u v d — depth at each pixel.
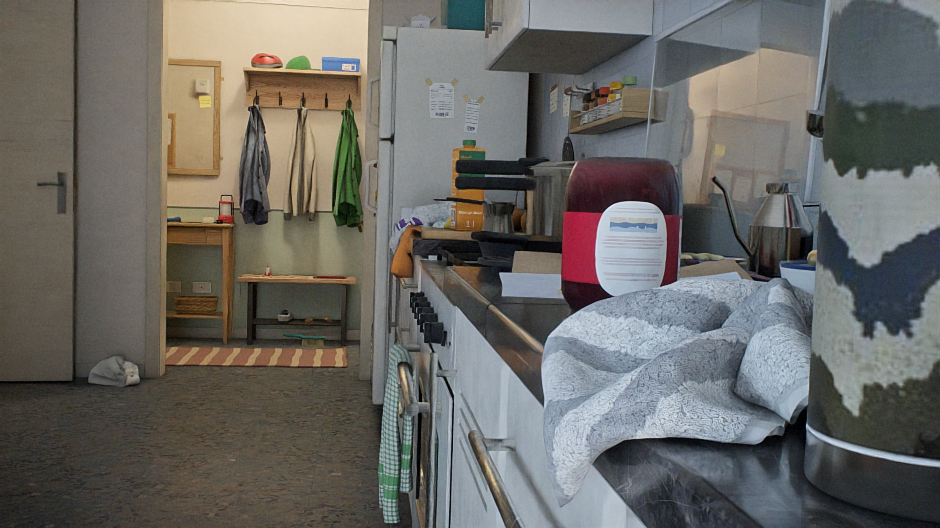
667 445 0.377
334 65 6.204
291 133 6.381
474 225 2.371
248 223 6.393
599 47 2.650
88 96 4.848
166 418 4.089
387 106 3.881
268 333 6.452
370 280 5.062
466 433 1.212
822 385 0.317
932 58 0.282
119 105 4.867
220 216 6.247
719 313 0.475
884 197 0.293
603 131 2.832
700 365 0.408
